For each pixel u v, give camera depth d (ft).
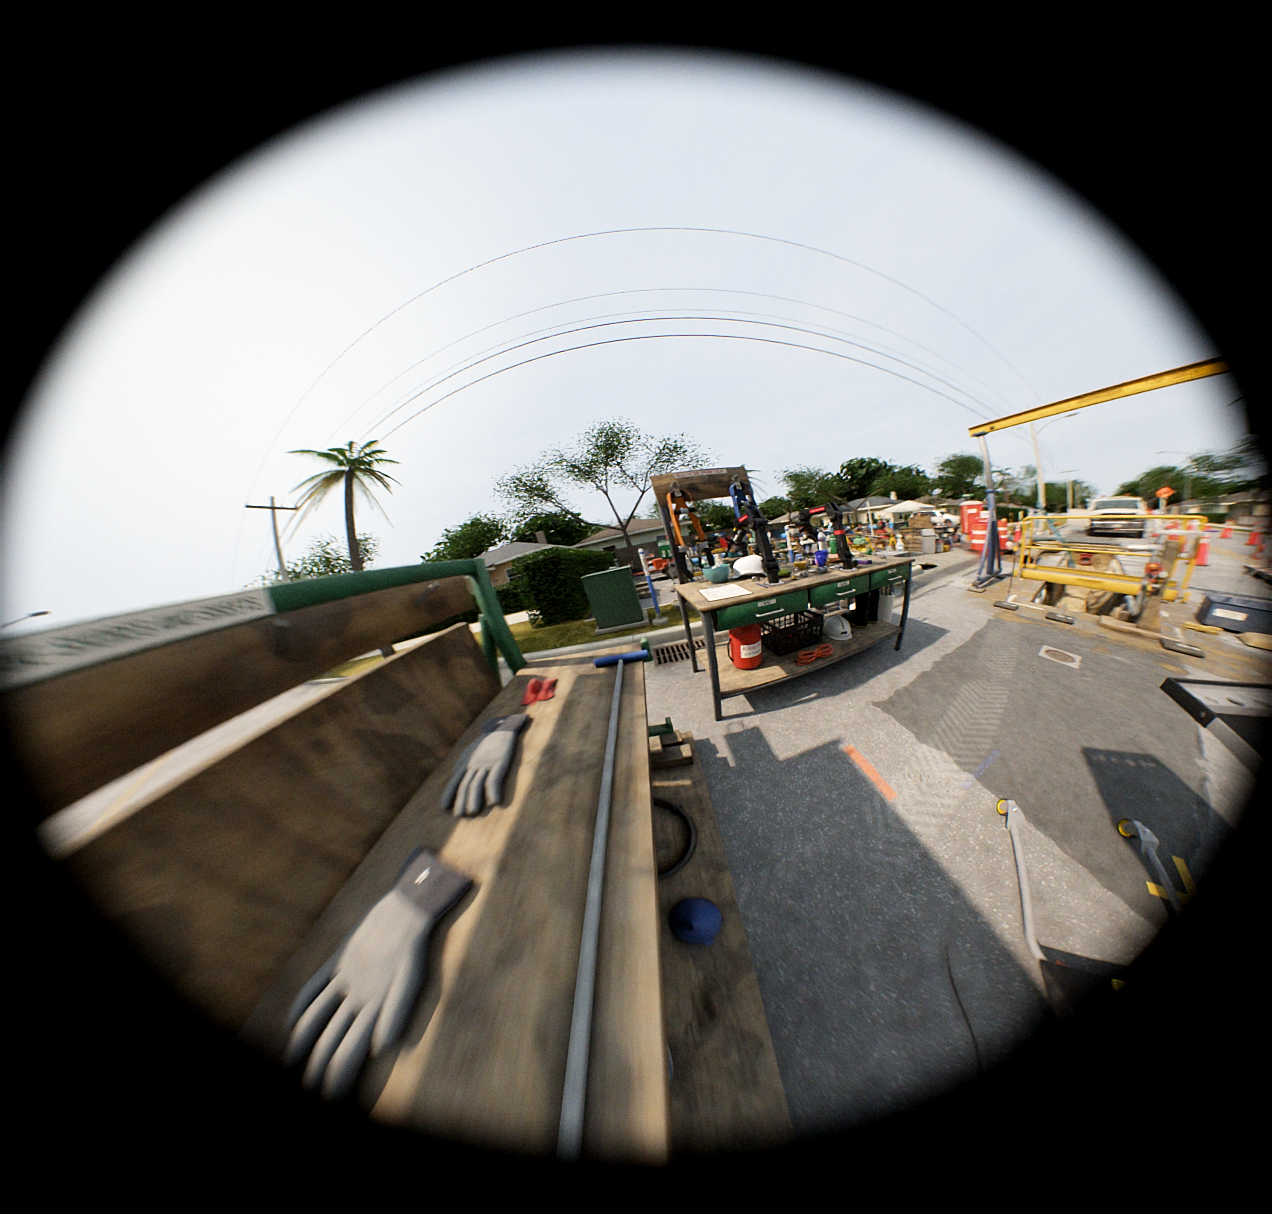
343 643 0.581
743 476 4.477
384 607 0.876
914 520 13.018
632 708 1.263
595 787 0.715
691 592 4.274
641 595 17.299
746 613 3.236
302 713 0.328
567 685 1.687
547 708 1.397
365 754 0.537
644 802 0.610
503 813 0.559
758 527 3.313
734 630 4.159
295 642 0.345
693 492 4.652
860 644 3.604
